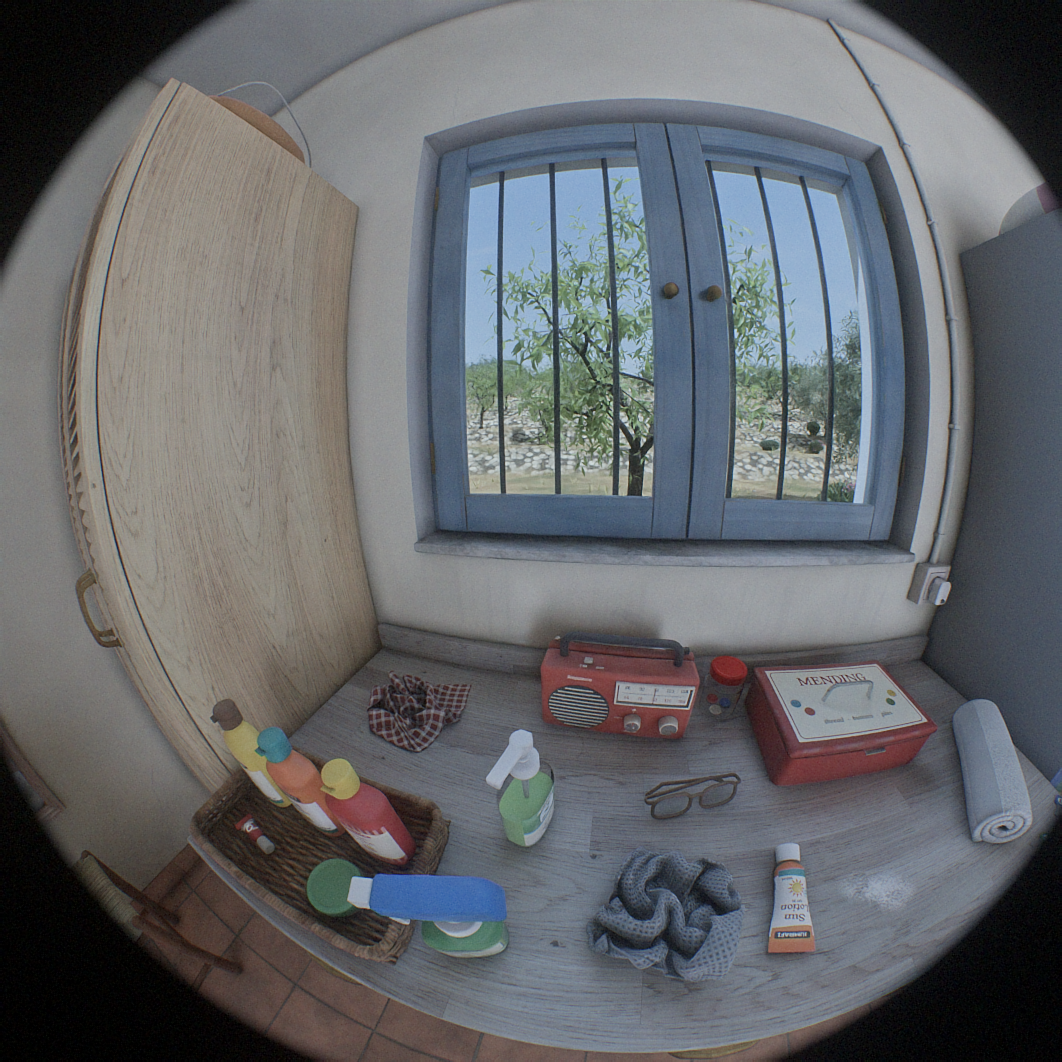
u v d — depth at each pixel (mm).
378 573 606
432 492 618
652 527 521
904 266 296
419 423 556
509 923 160
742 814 252
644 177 377
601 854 236
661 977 95
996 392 232
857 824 178
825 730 271
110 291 107
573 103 322
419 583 589
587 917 166
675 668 388
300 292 372
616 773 347
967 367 279
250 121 154
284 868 156
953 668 306
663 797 274
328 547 502
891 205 259
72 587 264
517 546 528
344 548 543
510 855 237
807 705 320
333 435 504
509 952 130
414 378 525
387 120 370
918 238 245
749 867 184
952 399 303
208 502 279
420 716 424
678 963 95
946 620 353
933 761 193
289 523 416
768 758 307
